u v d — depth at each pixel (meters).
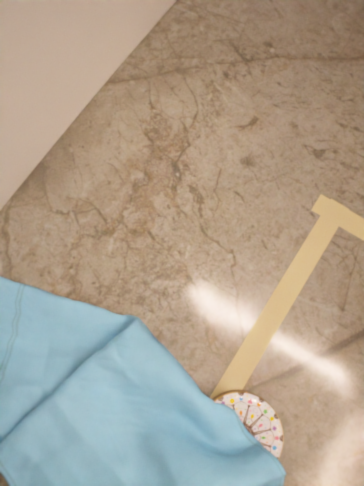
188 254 0.333
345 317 0.319
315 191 0.349
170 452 0.256
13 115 0.295
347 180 0.352
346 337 0.315
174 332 0.316
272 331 0.316
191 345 0.313
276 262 0.331
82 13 0.298
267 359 0.310
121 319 0.311
